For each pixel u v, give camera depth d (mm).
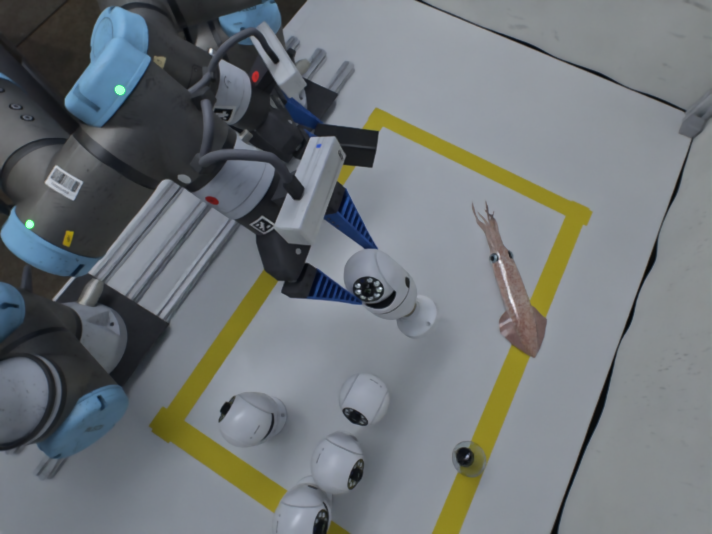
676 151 793
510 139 801
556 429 624
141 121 272
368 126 809
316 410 632
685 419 468
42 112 319
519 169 778
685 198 715
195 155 295
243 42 598
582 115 821
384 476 602
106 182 277
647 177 774
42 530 576
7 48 1224
